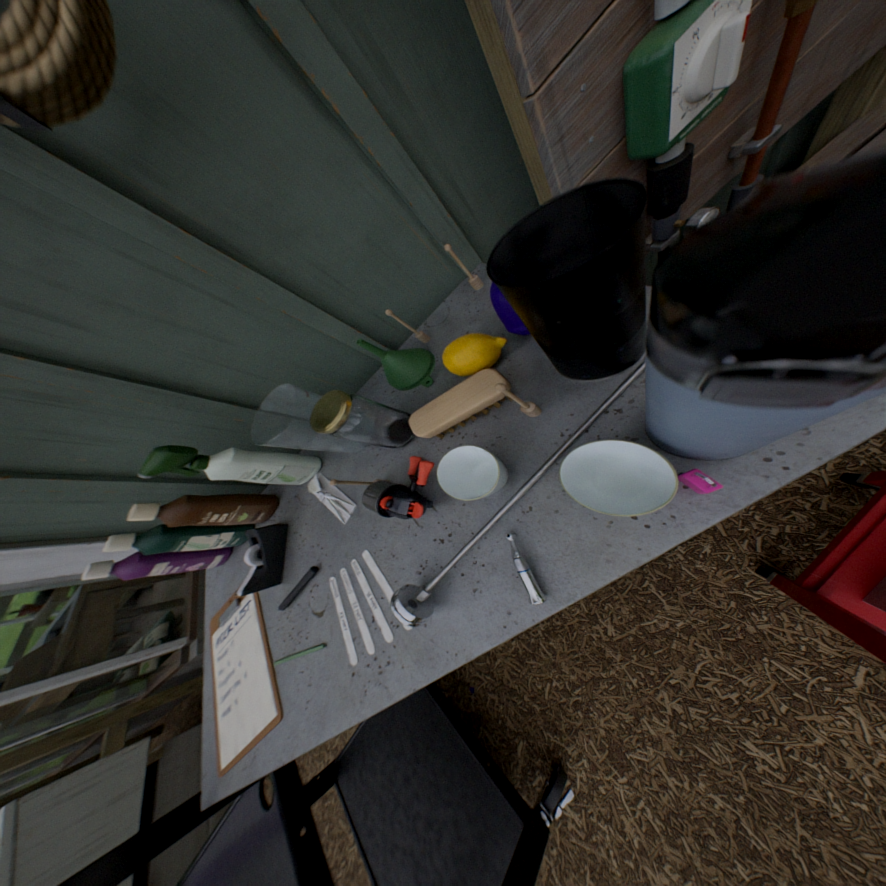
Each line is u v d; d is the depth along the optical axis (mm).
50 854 1035
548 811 717
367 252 458
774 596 698
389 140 360
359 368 622
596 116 346
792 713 627
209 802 450
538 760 845
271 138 324
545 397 356
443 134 392
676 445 210
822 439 210
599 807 743
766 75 410
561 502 301
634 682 786
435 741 859
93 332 377
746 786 628
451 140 401
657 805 690
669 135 345
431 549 375
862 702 585
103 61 204
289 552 566
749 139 461
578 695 844
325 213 396
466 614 318
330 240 423
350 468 546
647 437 276
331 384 619
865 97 583
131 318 384
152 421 499
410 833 813
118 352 405
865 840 535
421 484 338
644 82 309
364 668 370
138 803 1211
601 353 262
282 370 542
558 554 285
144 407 476
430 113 370
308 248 417
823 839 559
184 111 285
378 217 429
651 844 675
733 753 653
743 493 224
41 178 267
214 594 691
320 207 389
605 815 732
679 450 222
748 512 773
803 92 463
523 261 240
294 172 353
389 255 477
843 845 546
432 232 471
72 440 462
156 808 1241
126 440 503
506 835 694
